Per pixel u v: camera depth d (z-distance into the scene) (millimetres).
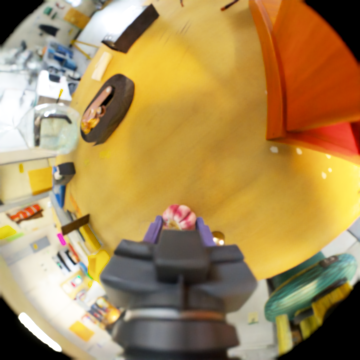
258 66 99
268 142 120
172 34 129
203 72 132
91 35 1307
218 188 158
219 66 121
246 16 71
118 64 183
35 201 1298
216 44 111
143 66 163
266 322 294
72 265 1871
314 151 92
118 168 227
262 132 121
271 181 126
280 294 135
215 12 87
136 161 204
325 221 88
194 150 161
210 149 153
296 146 104
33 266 1204
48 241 2034
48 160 3344
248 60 102
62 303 1106
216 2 74
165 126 171
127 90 156
